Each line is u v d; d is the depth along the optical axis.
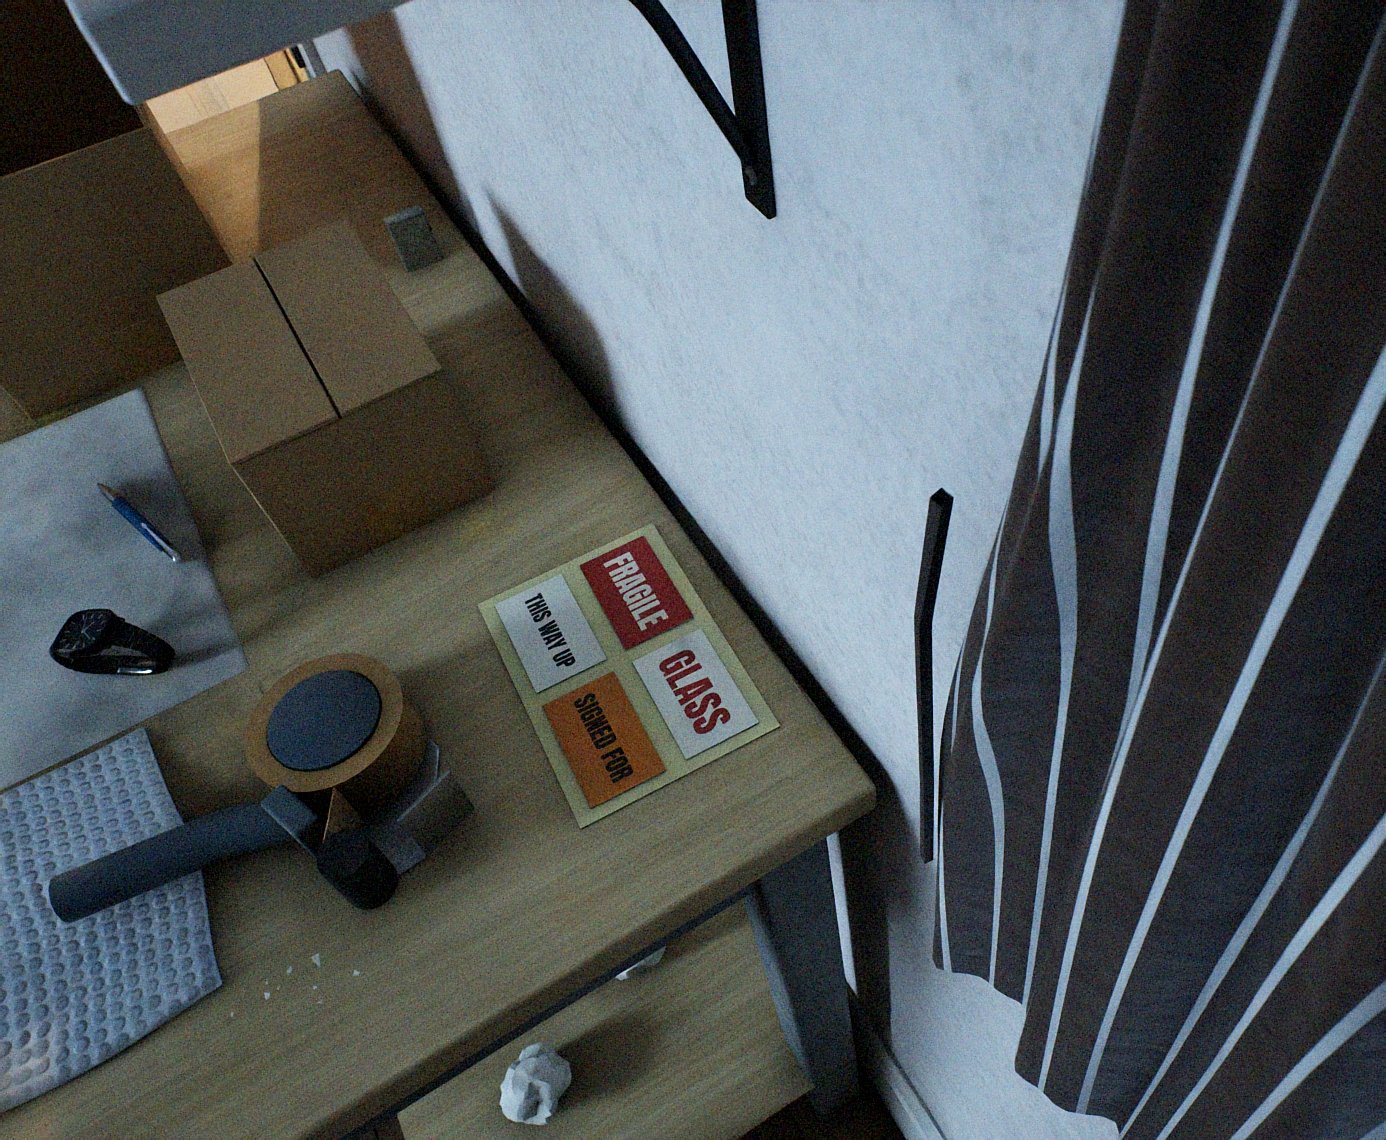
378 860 0.704
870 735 0.733
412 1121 1.306
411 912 0.723
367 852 0.691
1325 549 0.229
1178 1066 0.505
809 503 0.617
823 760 0.745
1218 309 0.226
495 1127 1.289
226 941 0.730
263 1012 0.700
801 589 0.713
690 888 0.706
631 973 1.338
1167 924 0.394
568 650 0.823
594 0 0.550
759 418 0.624
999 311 0.359
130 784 0.807
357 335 0.862
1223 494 0.236
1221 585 0.256
